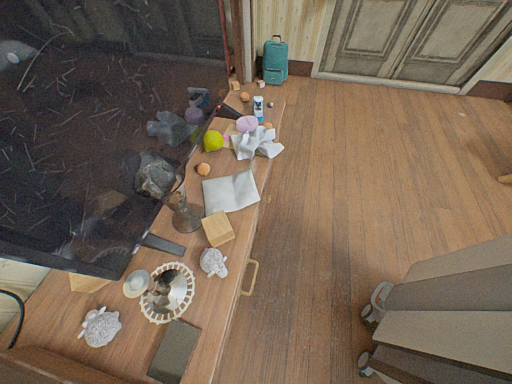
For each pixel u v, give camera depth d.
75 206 0.276
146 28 0.335
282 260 1.032
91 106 0.271
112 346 0.381
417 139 1.557
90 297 0.429
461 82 1.867
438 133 1.596
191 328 0.373
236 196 0.569
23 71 0.198
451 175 1.348
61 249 0.269
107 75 0.284
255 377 0.776
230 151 0.682
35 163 0.222
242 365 0.797
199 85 0.546
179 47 0.430
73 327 0.399
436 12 1.535
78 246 0.292
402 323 0.560
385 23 1.665
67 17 0.225
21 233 0.222
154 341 0.385
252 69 1.958
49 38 0.213
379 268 1.006
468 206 1.209
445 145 1.516
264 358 0.809
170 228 0.520
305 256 1.043
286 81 2.084
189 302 0.421
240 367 0.794
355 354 0.814
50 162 0.236
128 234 0.389
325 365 0.795
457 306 0.435
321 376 0.777
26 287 0.445
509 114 1.733
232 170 0.633
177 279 0.439
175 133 0.479
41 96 0.216
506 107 1.793
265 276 0.988
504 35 1.547
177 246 0.471
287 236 1.107
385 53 1.838
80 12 0.237
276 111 0.813
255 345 0.833
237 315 0.895
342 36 1.805
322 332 0.857
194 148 0.591
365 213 1.186
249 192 0.549
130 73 0.321
